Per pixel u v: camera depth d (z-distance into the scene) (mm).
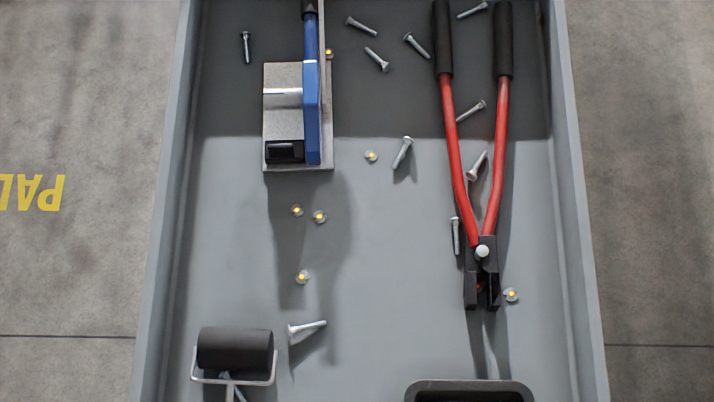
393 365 804
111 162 1764
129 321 1614
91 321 1614
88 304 1629
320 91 933
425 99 934
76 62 1874
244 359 768
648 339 1597
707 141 1784
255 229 866
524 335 817
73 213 1713
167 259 822
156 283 779
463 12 978
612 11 1933
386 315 826
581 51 1885
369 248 856
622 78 1853
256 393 793
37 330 1607
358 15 984
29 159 1768
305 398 791
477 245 841
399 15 984
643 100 1829
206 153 904
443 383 762
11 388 1558
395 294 835
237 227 867
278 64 948
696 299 1632
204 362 771
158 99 1831
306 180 890
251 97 935
